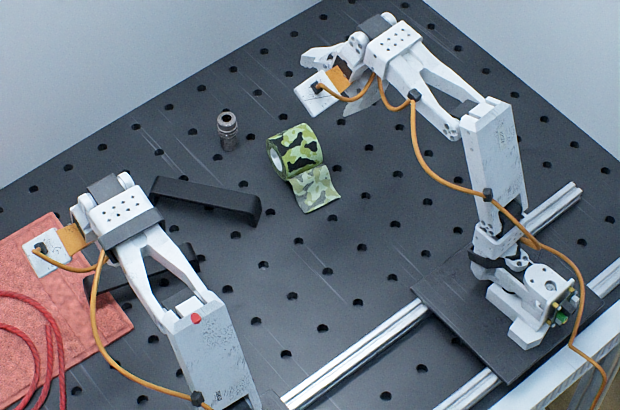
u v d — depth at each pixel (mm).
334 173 1337
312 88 1106
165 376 1176
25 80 1235
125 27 1290
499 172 1064
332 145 1364
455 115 1052
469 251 1163
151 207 965
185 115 1396
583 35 1270
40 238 1000
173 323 897
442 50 1459
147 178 1337
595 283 1215
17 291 1237
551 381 1169
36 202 1317
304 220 1297
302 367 1181
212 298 911
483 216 1095
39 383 1166
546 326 1159
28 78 1236
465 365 1179
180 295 937
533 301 1134
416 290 1206
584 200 1309
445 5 1477
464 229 1286
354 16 1499
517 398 1157
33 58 1220
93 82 1317
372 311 1222
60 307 1224
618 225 1286
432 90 1416
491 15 1402
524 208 1114
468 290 1205
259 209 1291
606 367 1544
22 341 1197
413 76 1070
